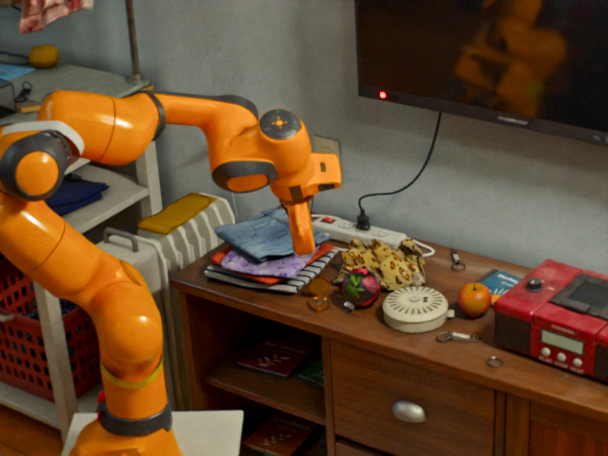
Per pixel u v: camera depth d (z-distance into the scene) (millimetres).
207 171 3212
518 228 2734
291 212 2323
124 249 2901
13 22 3417
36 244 2048
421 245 2841
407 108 2776
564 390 2309
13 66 3315
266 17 2900
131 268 2236
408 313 2514
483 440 2456
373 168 2899
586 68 2350
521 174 2673
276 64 2940
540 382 2338
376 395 2575
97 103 2064
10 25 3429
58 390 3155
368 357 2545
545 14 2354
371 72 2646
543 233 2701
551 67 2394
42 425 3377
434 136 2710
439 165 2789
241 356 2960
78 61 3326
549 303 2386
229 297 2693
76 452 2304
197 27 3034
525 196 2690
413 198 2868
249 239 2747
